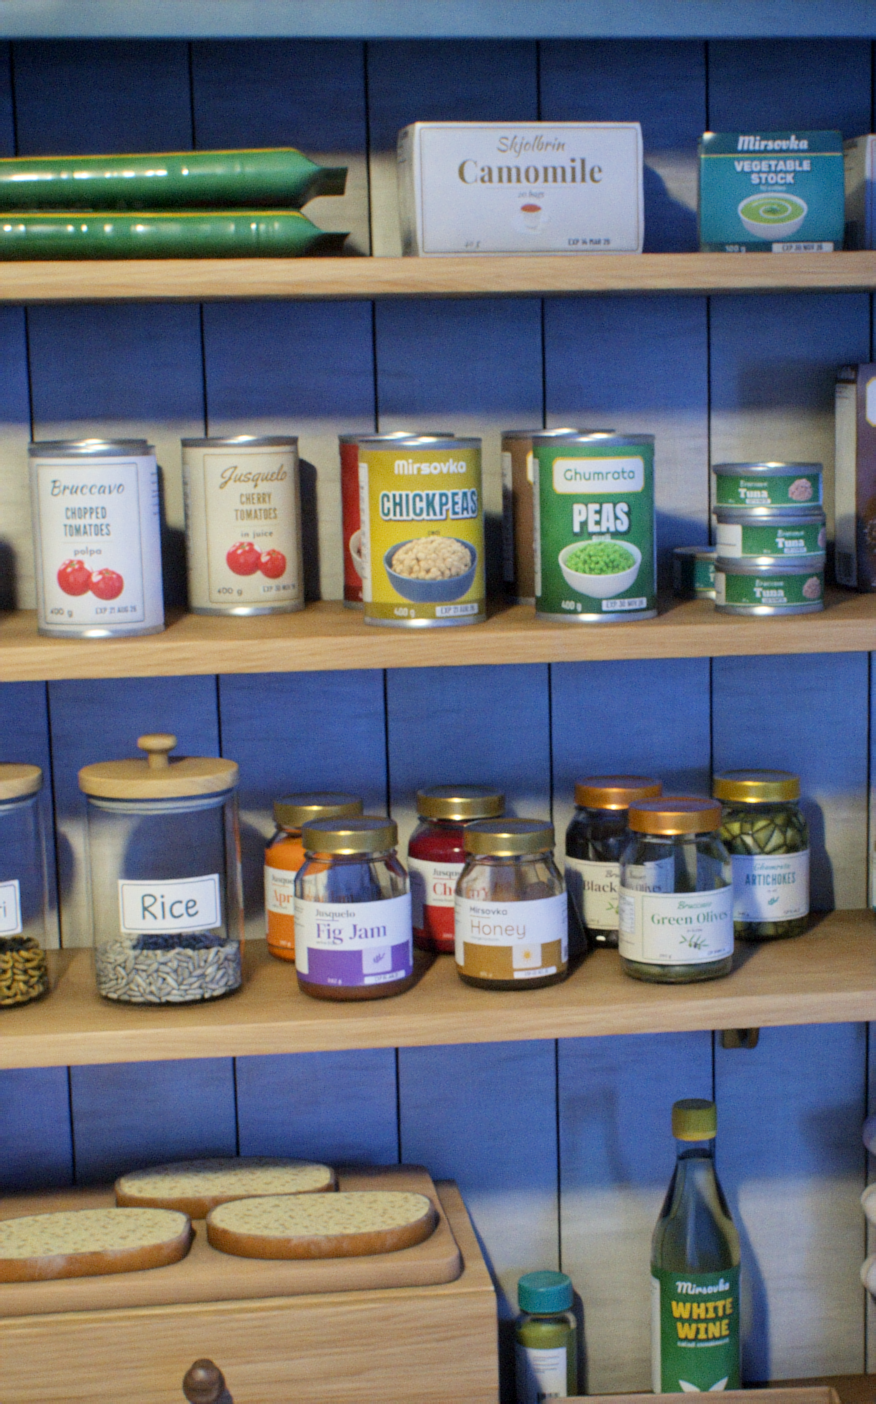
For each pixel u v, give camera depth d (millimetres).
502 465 1702
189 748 1771
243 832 1788
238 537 1652
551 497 1577
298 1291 1615
